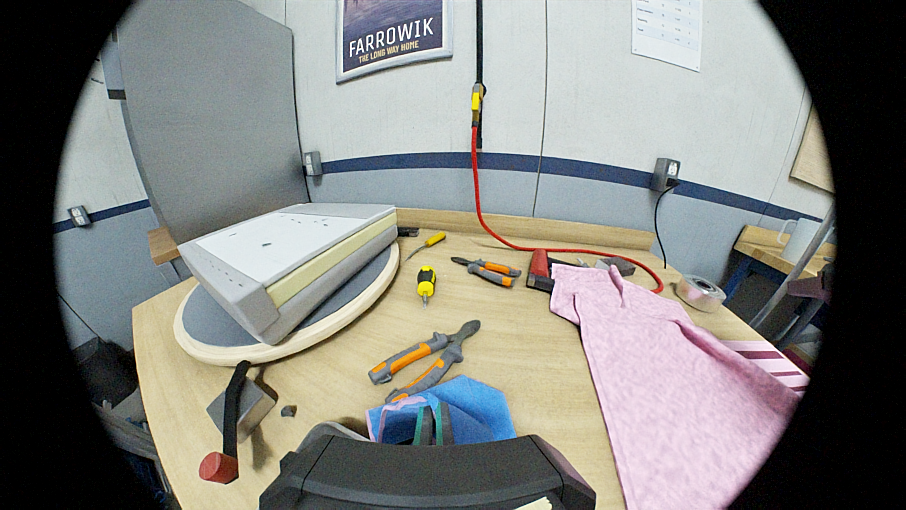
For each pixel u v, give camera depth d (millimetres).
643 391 136
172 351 140
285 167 672
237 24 287
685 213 426
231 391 112
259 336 155
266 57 435
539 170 554
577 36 338
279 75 516
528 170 557
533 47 390
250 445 91
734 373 95
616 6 255
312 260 236
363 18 439
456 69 476
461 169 614
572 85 409
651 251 523
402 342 253
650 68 303
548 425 137
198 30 199
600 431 117
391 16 424
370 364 214
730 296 377
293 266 203
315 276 240
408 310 318
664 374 144
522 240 608
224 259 195
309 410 144
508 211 631
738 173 291
